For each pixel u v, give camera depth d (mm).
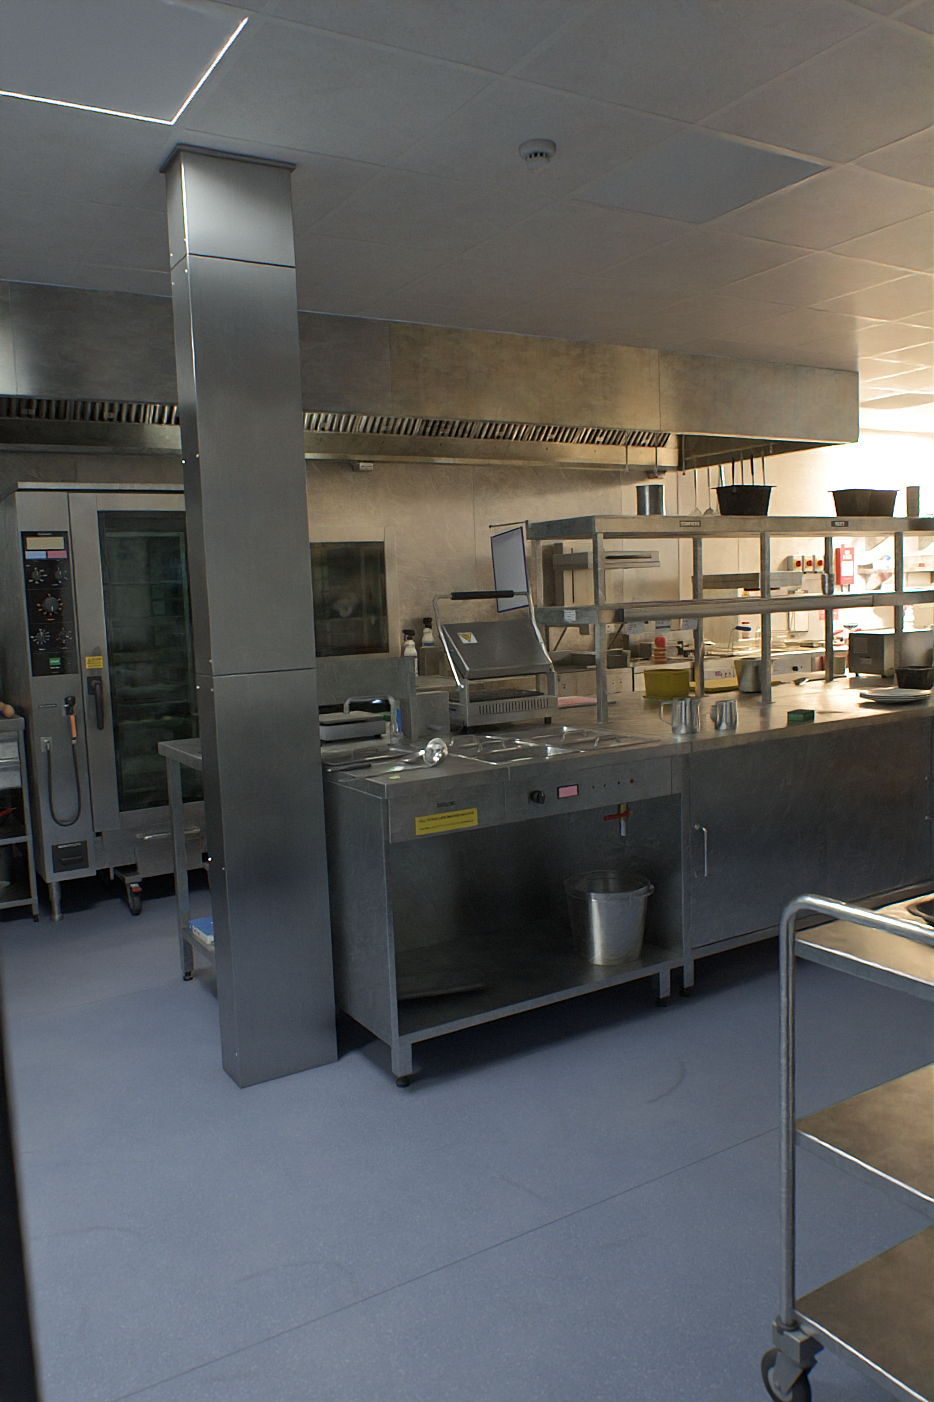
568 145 2880
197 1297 2132
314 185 3092
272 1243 2306
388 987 2923
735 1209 2363
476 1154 2643
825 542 5051
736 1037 3262
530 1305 2071
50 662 4547
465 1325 2021
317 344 4490
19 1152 2731
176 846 3878
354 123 2692
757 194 3307
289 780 3062
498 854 3818
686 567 7752
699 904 3530
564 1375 1880
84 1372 1929
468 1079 3055
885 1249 2195
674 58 2417
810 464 8354
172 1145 2742
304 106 2585
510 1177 2533
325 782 3176
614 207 3378
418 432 6335
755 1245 2230
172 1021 3562
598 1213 2371
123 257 3661
